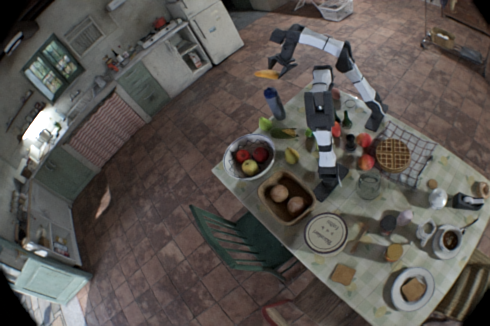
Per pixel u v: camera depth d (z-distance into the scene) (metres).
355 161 1.071
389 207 0.893
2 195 1.925
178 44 3.398
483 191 0.706
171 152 2.761
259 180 1.208
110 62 2.812
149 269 1.996
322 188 1.052
